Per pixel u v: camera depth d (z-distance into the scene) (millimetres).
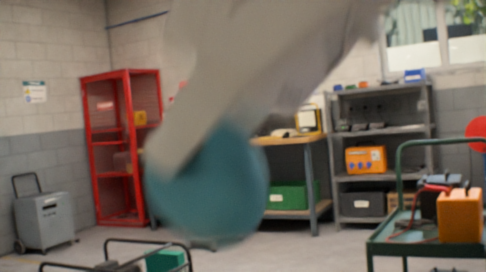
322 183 4964
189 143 201
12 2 5020
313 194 4346
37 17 5299
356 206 4401
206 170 214
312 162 4999
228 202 209
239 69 143
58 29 5552
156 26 5854
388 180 4617
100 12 6158
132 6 6017
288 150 5124
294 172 5111
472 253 1614
